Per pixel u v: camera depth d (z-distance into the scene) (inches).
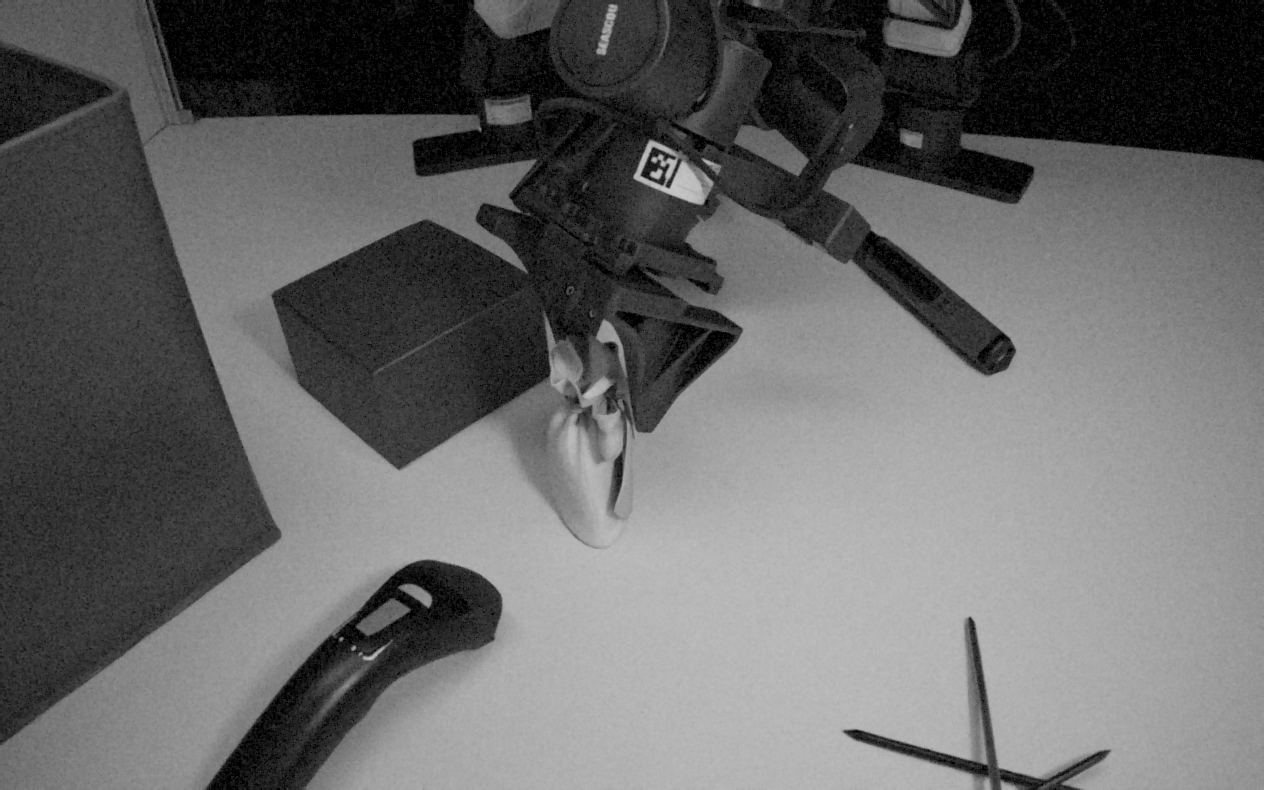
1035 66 124.60
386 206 34.68
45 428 16.42
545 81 124.12
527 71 34.77
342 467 24.02
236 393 26.53
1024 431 24.01
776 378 26.09
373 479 23.65
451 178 36.14
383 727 18.18
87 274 16.00
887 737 17.59
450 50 135.81
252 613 20.43
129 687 18.87
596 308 17.30
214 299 30.43
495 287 24.43
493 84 35.15
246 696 18.74
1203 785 16.12
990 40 132.60
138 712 18.38
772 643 19.45
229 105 101.88
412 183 36.00
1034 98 115.92
